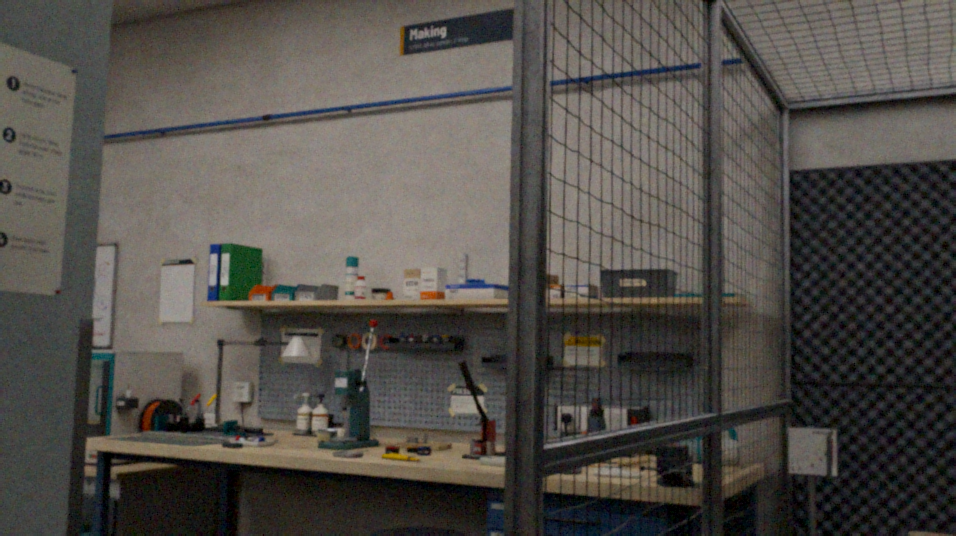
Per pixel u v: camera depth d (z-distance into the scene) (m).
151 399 4.097
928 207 2.998
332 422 3.868
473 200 3.786
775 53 3.297
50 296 1.989
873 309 3.043
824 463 2.679
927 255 2.988
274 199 4.250
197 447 3.290
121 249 4.659
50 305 1.989
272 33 4.352
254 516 4.127
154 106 4.652
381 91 4.042
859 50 3.170
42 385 1.966
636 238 3.460
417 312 3.853
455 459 3.097
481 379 3.661
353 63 4.124
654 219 3.436
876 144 3.117
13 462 1.902
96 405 3.858
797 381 3.124
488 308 3.708
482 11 3.853
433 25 3.951
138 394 4.032
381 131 4.022
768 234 3.247
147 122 4.663
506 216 3.711
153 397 4.107
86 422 2.061
